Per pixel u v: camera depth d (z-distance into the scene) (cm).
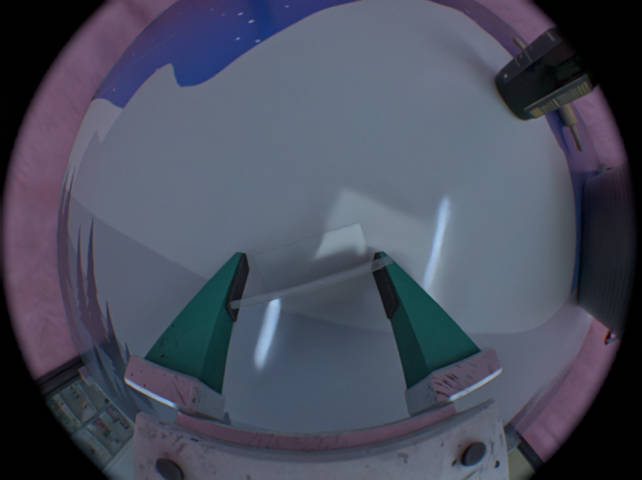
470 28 8.8
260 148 10.7
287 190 10.8
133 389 12.7
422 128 10.4
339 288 11.0
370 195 10.7
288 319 11.2
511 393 11.2
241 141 10.7
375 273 9.5
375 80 10.3
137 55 10.3
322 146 10.6
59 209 12.1
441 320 6.0
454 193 10.5
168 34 10.1
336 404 11.5
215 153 10.8
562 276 10.2
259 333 11.3
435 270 10.8
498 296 10.7
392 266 8.7
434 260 10.8
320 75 10.4
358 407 11.4
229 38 10.2
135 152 11.0
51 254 10.7
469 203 10.5
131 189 11.1
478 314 10.8
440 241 10.7
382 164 10.6
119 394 13.4
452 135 10.3
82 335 13.1
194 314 5.9
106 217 11.4
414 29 9.6
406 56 10.0
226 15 9.9
